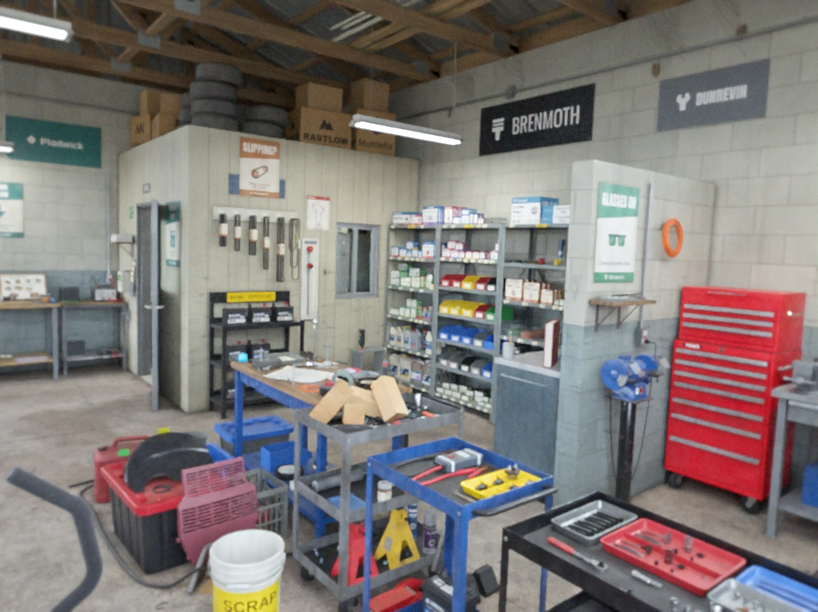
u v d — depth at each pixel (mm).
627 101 4928
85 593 1394
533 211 5217
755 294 3763
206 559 2939
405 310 6699
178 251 5679
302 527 3435
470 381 6490
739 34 4198
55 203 7103
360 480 2981
